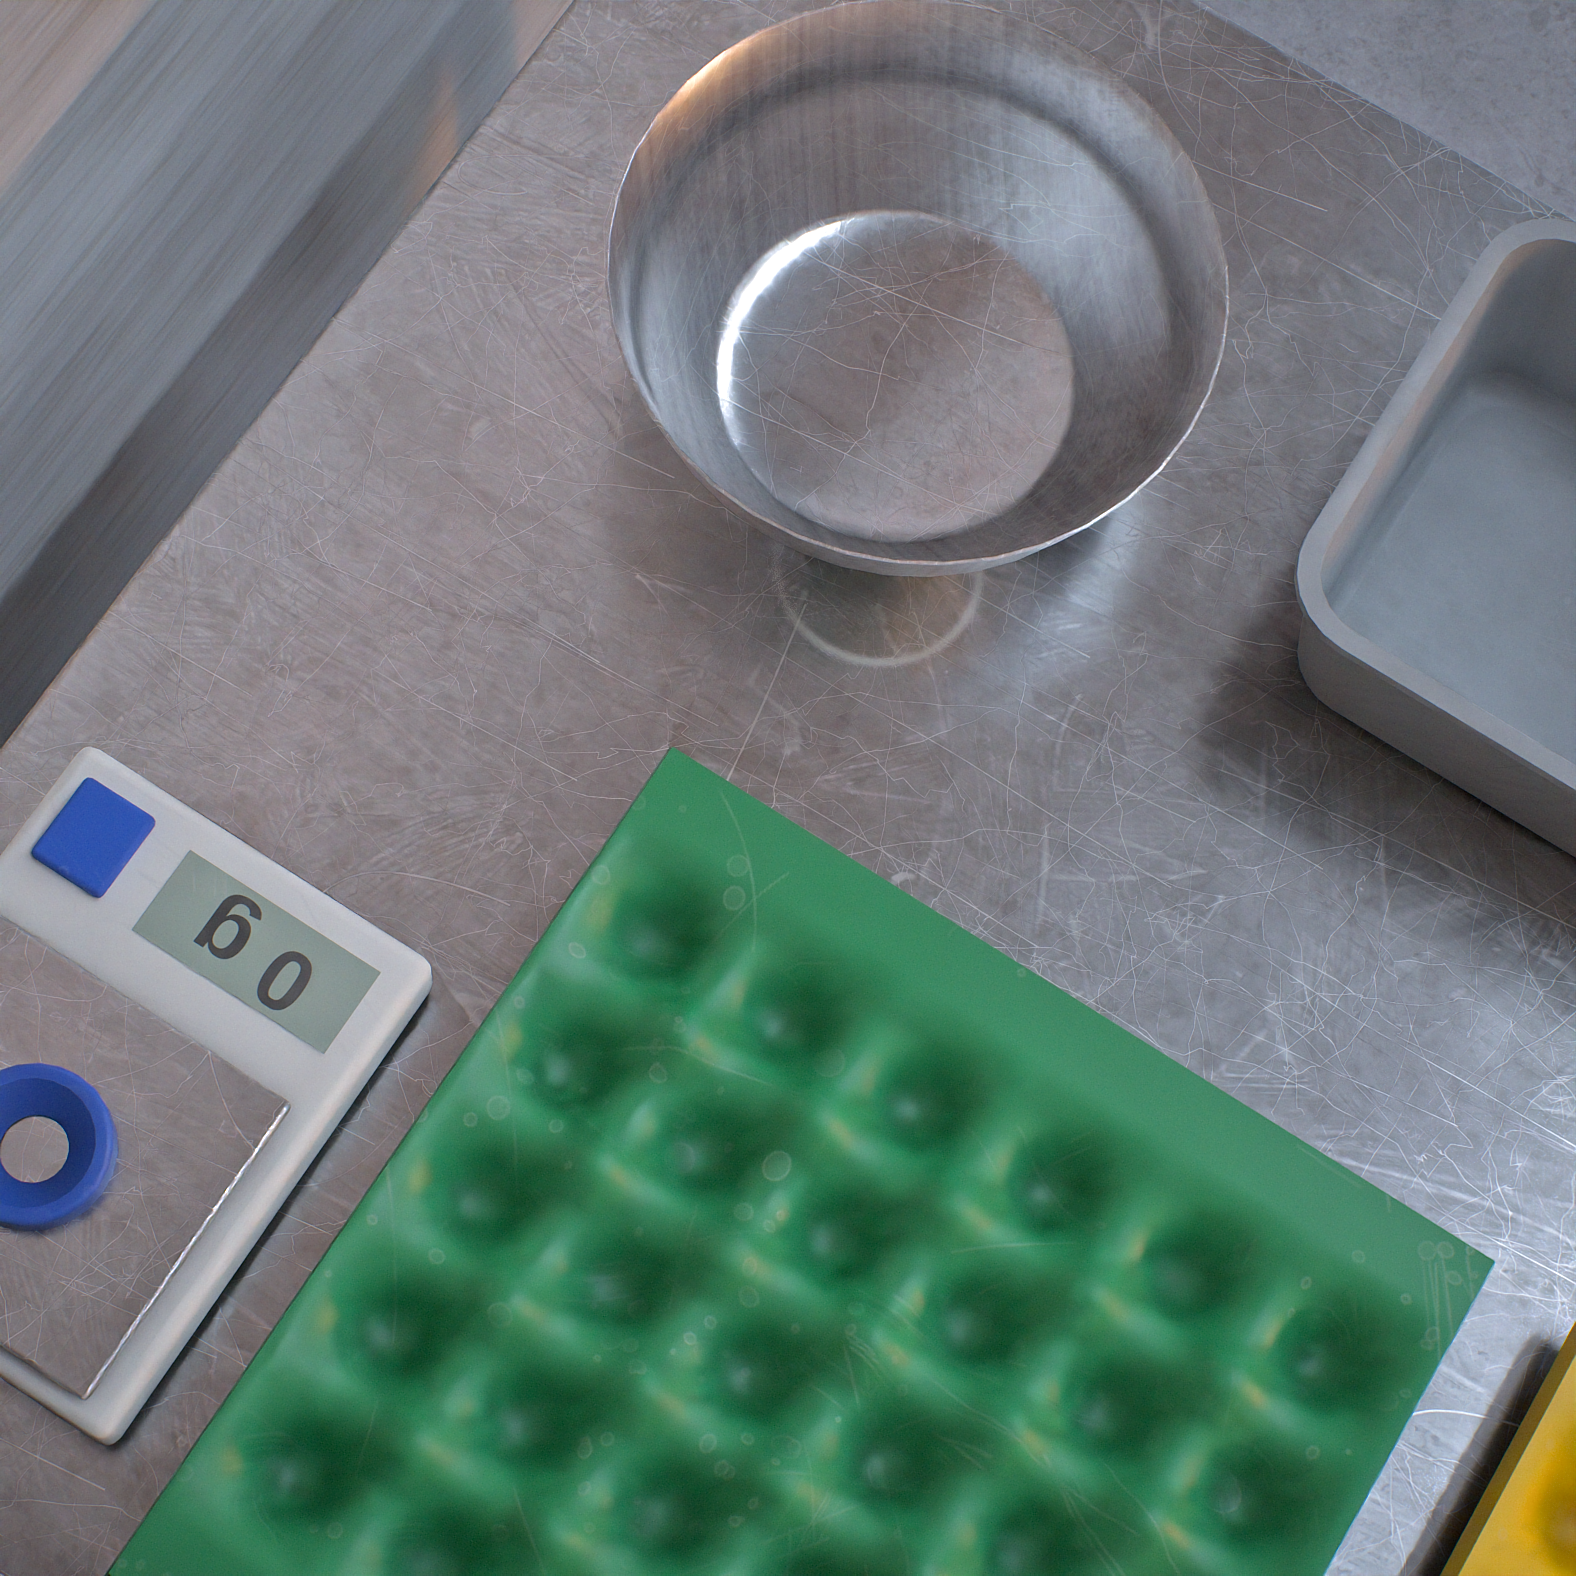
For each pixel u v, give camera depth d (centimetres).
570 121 105.4
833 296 103.8
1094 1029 94.1
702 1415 90.2
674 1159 94.0
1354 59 210.7
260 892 93.2
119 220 106.3
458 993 95.7
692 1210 92.1
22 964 91.3
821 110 101.6
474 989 95.8
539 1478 89.5
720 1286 90.9
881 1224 93.0
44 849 92.6
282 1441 90.2
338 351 102.1
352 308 102.6
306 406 101.4
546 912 96.7
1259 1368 91.6
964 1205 91.5
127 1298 88.6
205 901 92.9
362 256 131.2
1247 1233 93.0
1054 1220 94.4
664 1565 89.3
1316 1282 92.7
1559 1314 95.2
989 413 102.9
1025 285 104.1
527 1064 93.9
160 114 104.5
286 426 101.2
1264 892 98.7
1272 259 105.8
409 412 101.6
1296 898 98.8
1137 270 101.0
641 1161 92.3
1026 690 100.3
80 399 112.0
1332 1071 97.1
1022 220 103.5
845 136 102.5
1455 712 92.5
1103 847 98.8
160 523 127.0
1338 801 99.9
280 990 92.2
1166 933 98.1
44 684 125.3
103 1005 91.1
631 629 99.9
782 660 99.9
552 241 104.0
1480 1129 96.9
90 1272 88.7
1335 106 107.9
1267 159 107.0
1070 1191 94.7
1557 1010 98.3
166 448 122.8
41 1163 89.6
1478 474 103.6
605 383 102.5
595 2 106.9
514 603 99.9
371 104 122.0
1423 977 98.3
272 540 99.9
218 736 97.7
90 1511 90.1
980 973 94.4
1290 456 103.6
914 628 100.6
